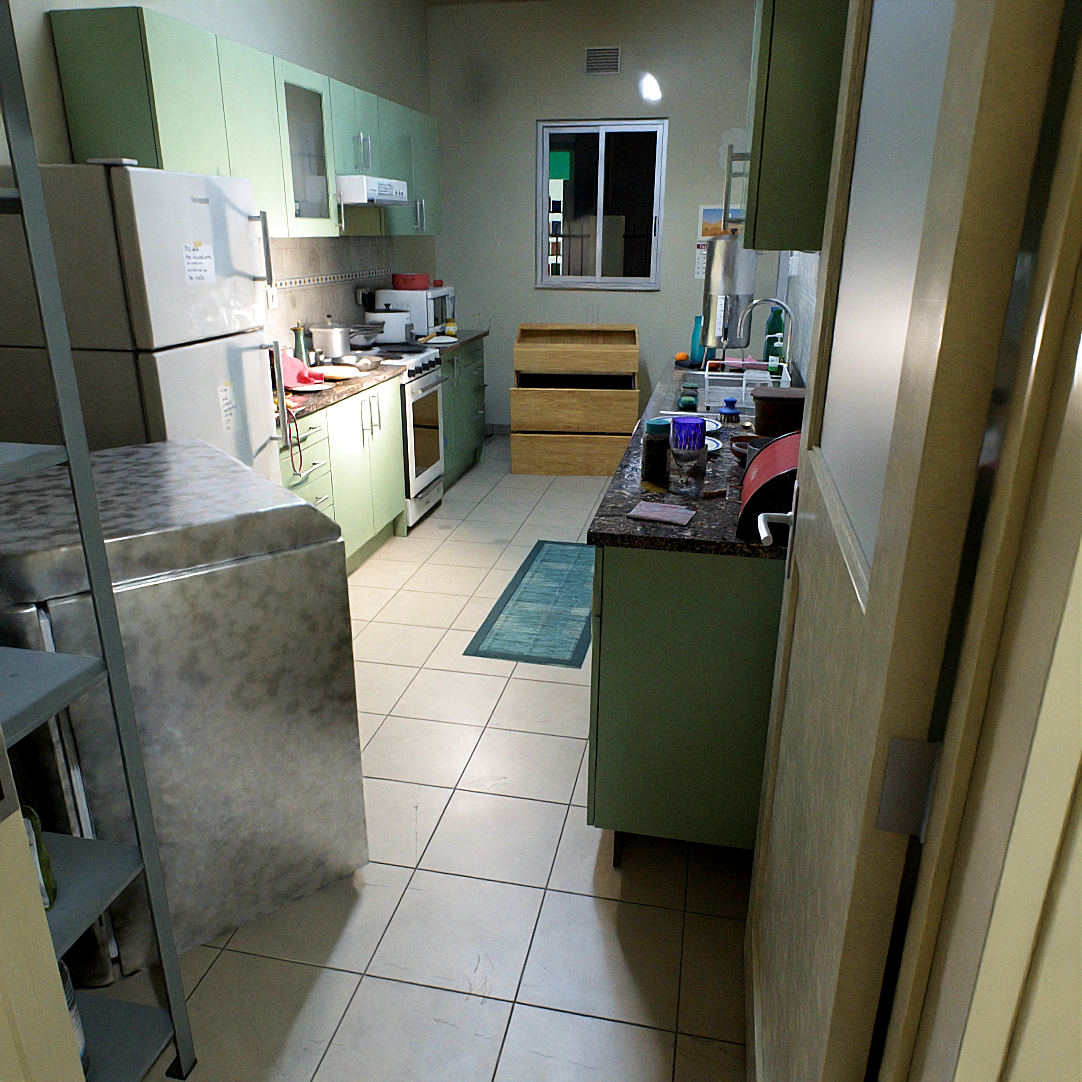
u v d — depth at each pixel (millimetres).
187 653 1665
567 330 5846
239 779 1810
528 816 2324
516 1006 1755
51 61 2669
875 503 881
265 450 2831
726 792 2003
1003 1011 571
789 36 1479
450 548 4270
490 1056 1649
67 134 2756
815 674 1181
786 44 1484
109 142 2730
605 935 1933
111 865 1422
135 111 2679
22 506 1706
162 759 1694
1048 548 502
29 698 1228
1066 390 494
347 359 4090
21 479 1888
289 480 3150
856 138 1228
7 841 914
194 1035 1689
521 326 5789
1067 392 492
